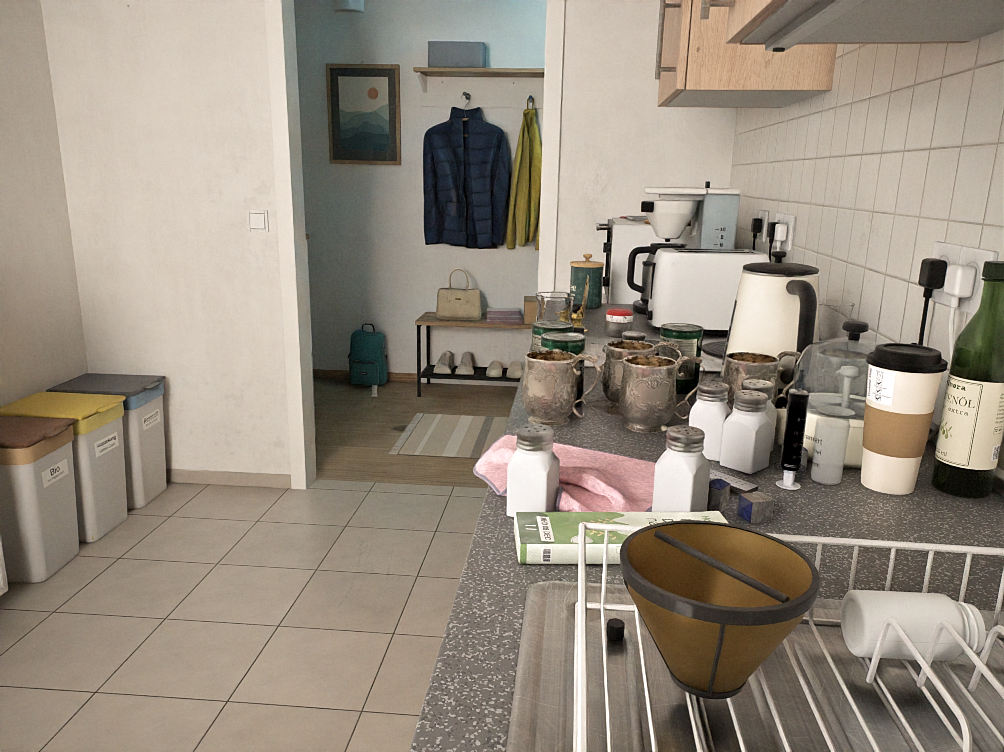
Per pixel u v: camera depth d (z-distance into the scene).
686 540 0.600
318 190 4.689
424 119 4.529
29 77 2.815
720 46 1.695
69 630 2.231
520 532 0.764
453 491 3.242
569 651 0.609
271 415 3.181
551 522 0.791
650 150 2.788
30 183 2.836
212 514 2.986
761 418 0.980
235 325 3.099
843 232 1.575
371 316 4.853
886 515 0.876
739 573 0.524
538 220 4.535
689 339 1.325
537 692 0.559
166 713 1.898
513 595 0.692
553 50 2.721
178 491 3.193
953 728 0.519
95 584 2.476
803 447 0.994
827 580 0.731
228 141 2.921
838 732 0.533
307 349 3.174
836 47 1.675
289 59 2.861
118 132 2.951
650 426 1.141
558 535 0.762
